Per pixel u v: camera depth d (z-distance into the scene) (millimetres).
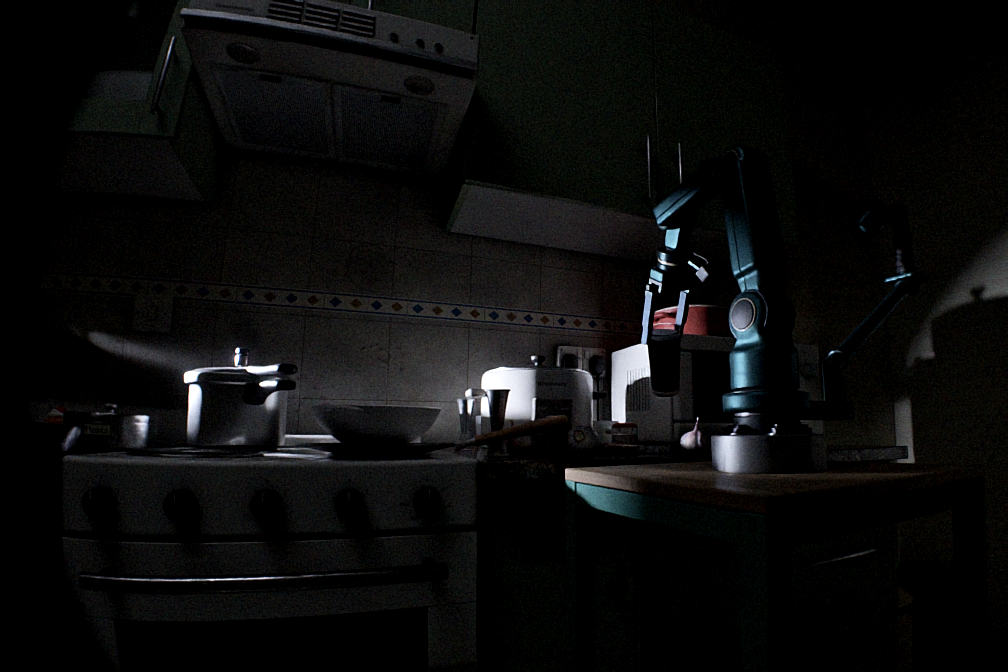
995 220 1753
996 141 1744
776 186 1513
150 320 1058
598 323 1558
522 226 1365
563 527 832
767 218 717
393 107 1057
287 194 1229
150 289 1070
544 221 1334
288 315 1200
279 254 1206
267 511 616
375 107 1053
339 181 1288
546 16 1247
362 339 1268
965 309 1853
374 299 1292
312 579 593
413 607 692
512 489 804
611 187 1262
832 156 2161
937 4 1937
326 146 1193
